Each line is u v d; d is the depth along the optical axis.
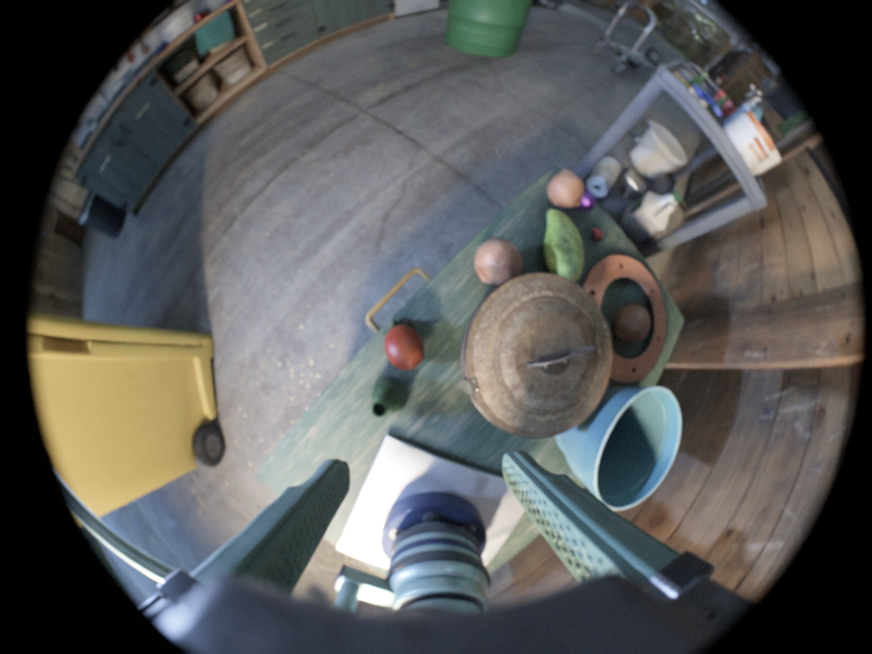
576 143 1.142
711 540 0.179
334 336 0.927
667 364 0.709
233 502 0.781
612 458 0.357
